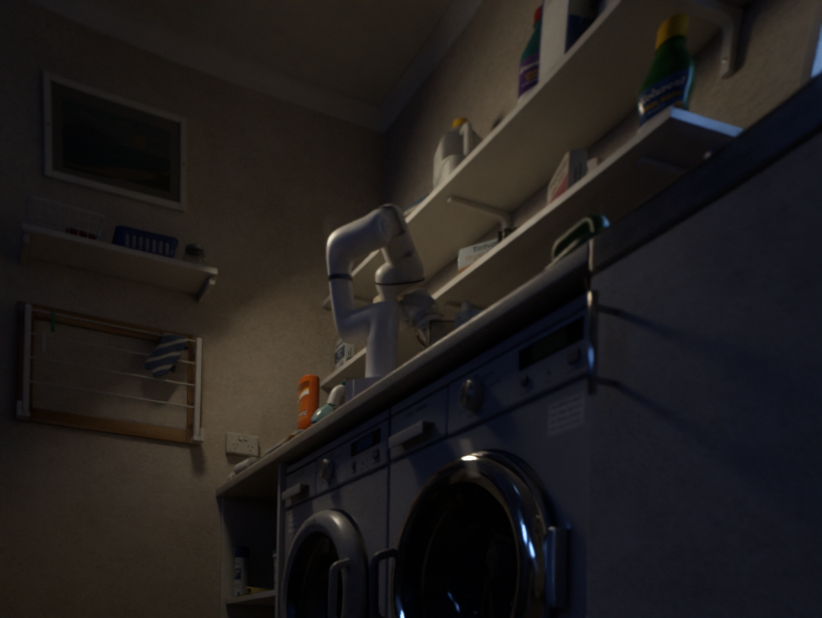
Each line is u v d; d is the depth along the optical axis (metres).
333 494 1.920
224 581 2.727
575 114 1.916
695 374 0.928
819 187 0.818
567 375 1.169
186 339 2.663
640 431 0.999
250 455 2.781
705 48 1.756
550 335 1.207
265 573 2.789
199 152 2.772
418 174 2.820
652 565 0.972
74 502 2.555
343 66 2.819
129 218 2.665
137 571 2.627
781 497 0.826
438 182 2.368
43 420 2.517
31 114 2.555
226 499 2.741
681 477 0.939
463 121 2.362
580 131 1.973
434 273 2.671
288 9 2.604
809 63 1.544
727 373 0.890
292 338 2.887
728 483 0.882
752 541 0.853
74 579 2.546
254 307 2.832
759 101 1.628
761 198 0.870
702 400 0.918
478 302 2.223
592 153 2.025
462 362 1.464
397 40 2.710
